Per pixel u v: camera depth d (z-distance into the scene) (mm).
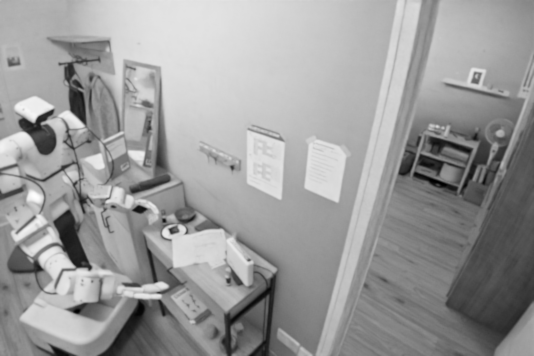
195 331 1645
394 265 2508
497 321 1867
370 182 897
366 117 851
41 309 1483
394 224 3056
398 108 767
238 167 1332
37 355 1554
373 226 987
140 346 1729
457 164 3587
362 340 1859
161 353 1704
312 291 1275
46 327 1390
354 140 902
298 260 1273
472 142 3537
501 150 3608
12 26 2112
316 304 1285
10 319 1736
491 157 3442
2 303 1836
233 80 1190
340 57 845
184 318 1718
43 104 1047
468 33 3443
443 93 3905
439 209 3358
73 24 2375
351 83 848
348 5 776
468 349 1771
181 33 1329
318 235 1140
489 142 3685
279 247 1336
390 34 728
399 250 2688
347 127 904
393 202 3454
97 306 1727
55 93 2597
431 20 697
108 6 1781
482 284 1885
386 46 745
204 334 1632
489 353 1727
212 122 1383
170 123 1667
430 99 4052
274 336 1641
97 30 2020
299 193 1138
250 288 1263
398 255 2626
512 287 1740
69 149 1351
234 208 1490
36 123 1052
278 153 1145
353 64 825
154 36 1499
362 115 857
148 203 1445
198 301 1821
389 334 1900
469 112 3749
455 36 3561
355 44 801
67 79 2484
